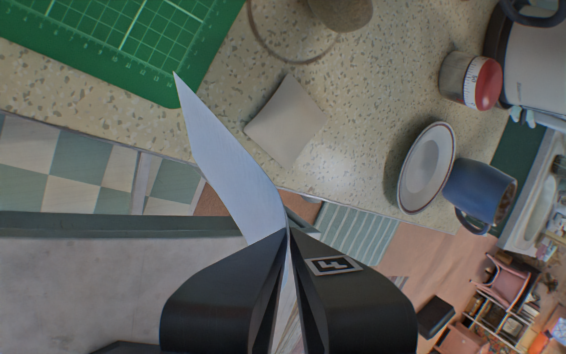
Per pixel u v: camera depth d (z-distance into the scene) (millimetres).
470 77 350
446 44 373
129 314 332
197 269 361
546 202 1347
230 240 371
